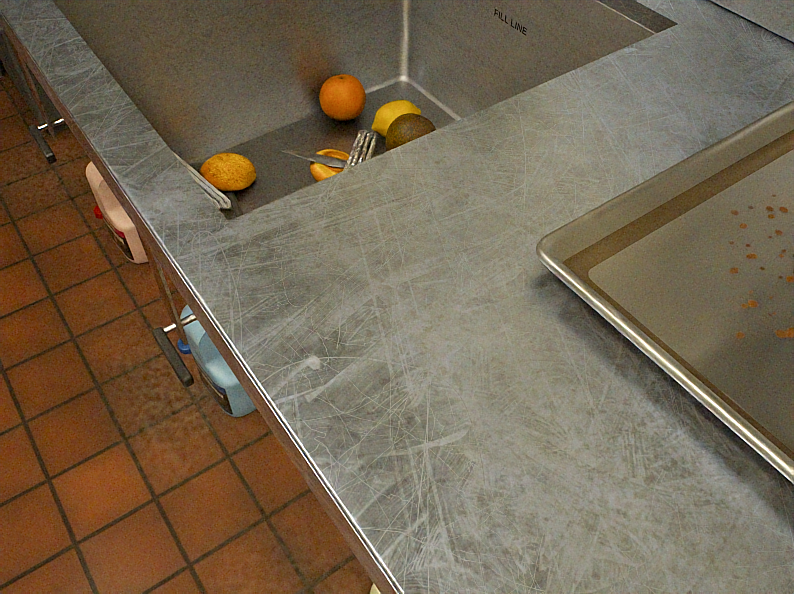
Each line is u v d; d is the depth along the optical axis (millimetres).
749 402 424
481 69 1009
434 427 415
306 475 427
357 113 1079
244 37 964
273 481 1359
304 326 463
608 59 671
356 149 1007
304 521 1308
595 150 583
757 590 356
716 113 616
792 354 447
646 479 395
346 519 383
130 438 1417
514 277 492
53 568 1251
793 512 383
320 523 1306
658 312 468
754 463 401
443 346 453
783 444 406
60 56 670
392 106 1038
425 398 428
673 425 417
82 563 1257
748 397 426
